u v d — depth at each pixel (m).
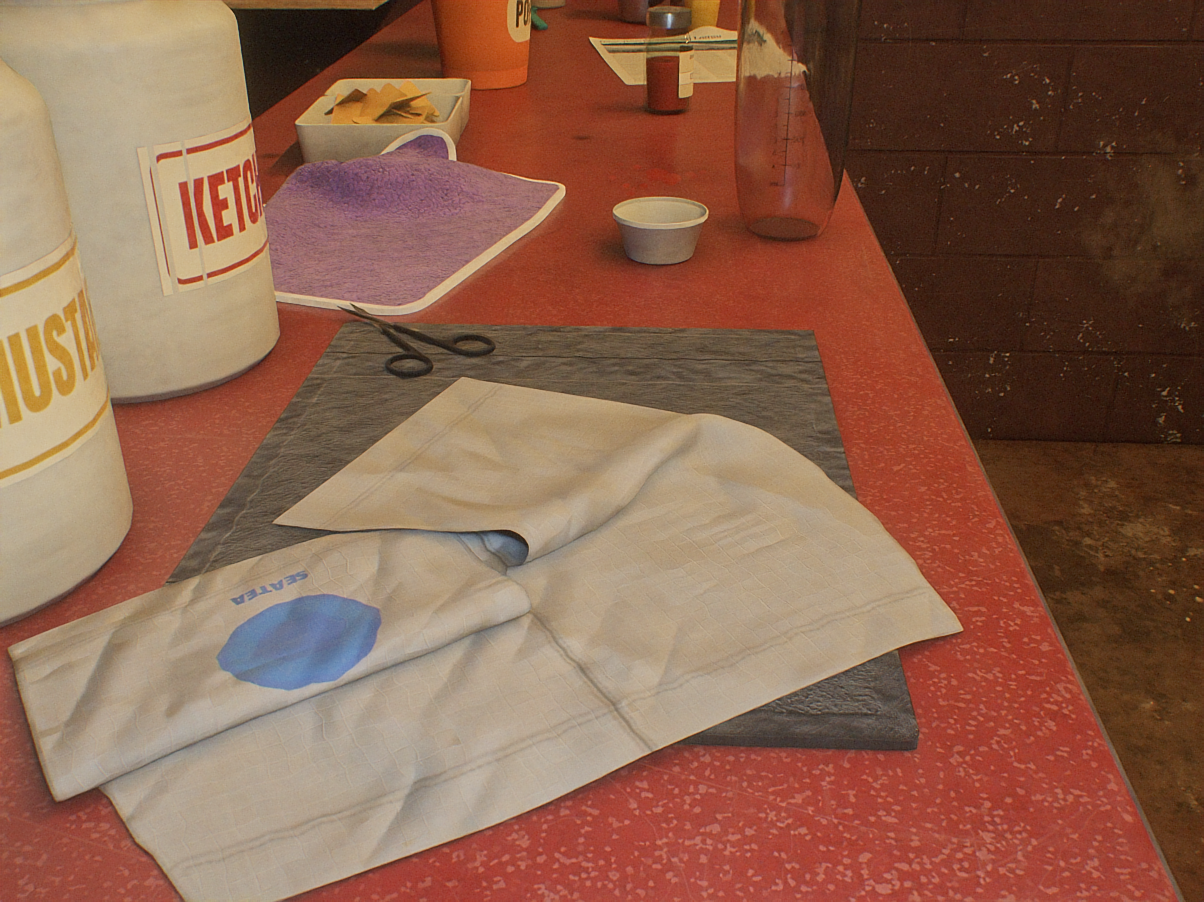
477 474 0.514
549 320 0.688
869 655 0.402
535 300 0.717
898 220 2.349
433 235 0.816
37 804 0.351
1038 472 2.430
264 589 0.423
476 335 0.647
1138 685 1.832
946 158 2.288
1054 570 2.113
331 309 0.705
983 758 0.366
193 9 0.546
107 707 0.370
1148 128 2.241
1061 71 2.203
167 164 0.547
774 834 0.339
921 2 2.162
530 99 1.233
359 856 0.330
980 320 2.434
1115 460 2.474
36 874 0.327
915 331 0.673
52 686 0.384
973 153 2.281
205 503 0.505
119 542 0.463
